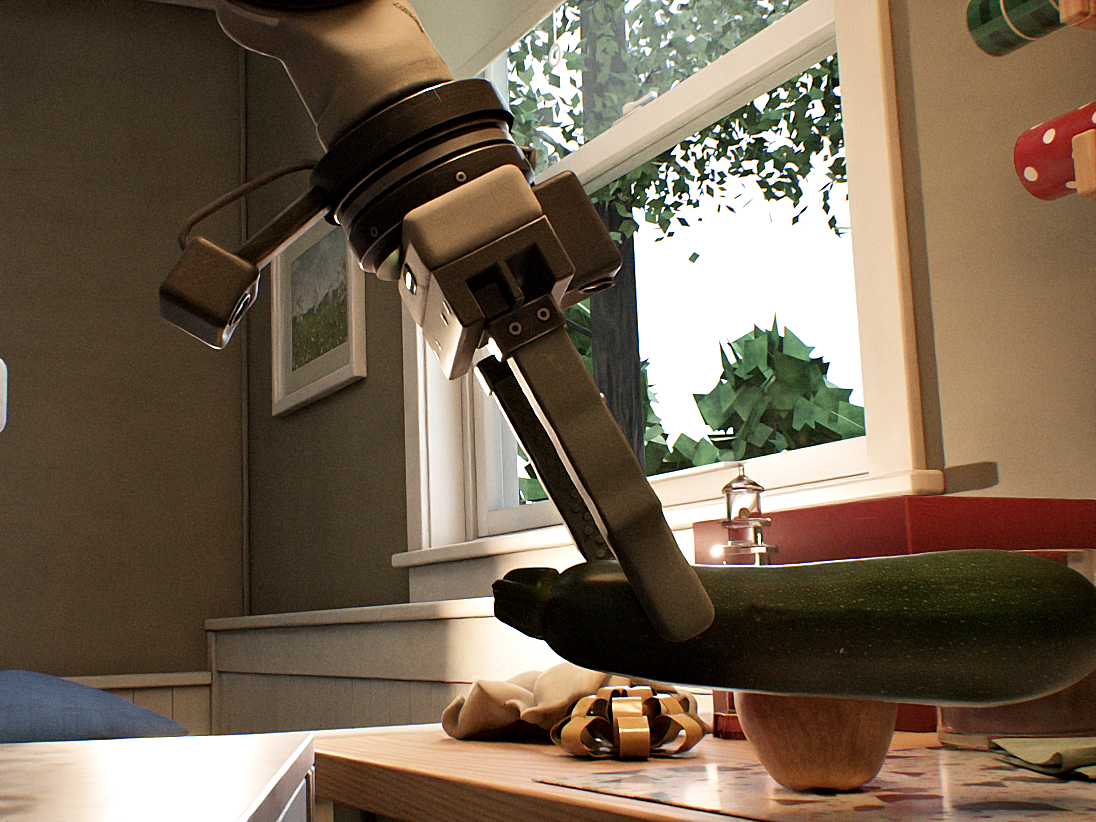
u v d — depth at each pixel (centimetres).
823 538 88.0
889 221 123.6
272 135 296.5
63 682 217.9
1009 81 113.5
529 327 43.5
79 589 286.3
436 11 212.5
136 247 301.6
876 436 124.1
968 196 117.1
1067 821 44.2
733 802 51.4
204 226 308.3
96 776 55.3
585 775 62.3
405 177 44.9
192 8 314.9
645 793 55.0
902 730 82.5
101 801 46.6
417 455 216.8
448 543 215.0
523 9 186.2
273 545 285.5
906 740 76.5
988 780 55.7
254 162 307.9
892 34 126.1
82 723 208.7
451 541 215.3
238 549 300.4
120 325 297.7
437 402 217.9
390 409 231.1
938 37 120.9
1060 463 107.5
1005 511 86.2
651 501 42.9
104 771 57.3
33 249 293.0
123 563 290.5
